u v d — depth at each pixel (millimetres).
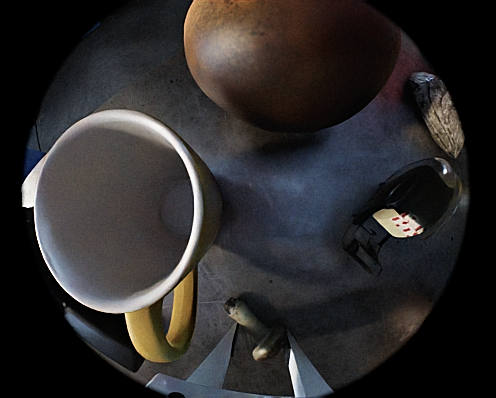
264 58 86
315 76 89
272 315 168
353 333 161
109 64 1185
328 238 172
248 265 173
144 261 124
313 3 72
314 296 167
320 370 159
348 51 81
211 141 187
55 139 1155
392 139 177
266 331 148
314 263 170
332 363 159
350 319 163
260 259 173
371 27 78
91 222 111
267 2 75
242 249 175
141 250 135
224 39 88
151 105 195
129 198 146
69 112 1168
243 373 163
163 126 77
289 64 86
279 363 162
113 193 130
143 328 75
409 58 185
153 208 171
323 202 175
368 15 75
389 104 181
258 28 80
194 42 99
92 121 80
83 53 1221
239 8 80
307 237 173
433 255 163
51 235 82
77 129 80
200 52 100
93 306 71
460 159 170
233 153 184
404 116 179
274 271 171
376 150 177
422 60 184
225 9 83
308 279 169
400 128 178
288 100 100
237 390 161
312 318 165
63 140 80
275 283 170
